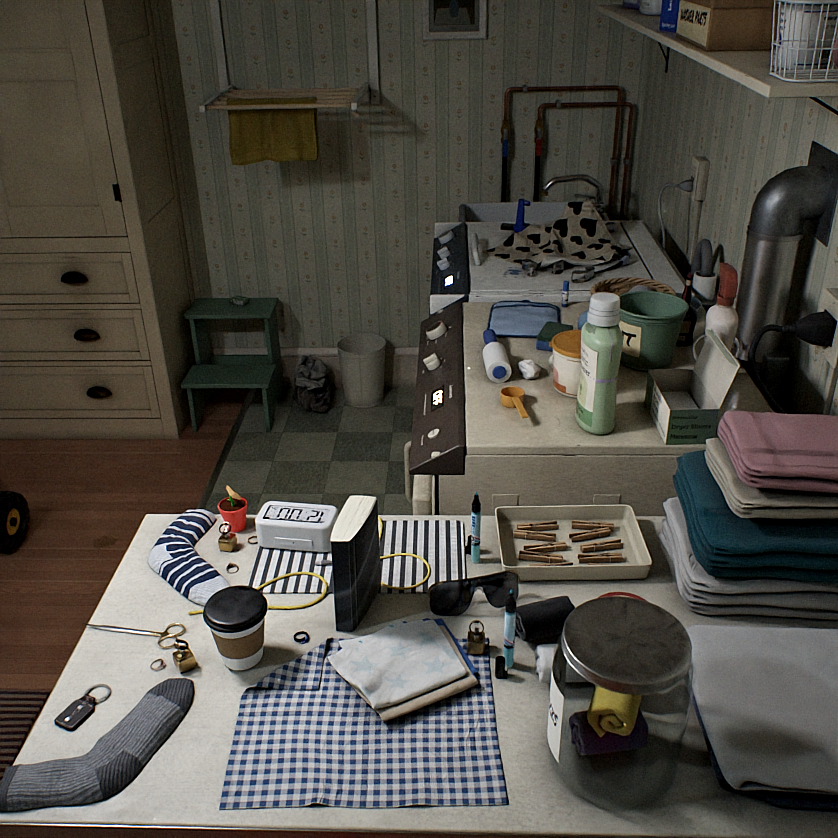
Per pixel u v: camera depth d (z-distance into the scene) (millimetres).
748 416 1350
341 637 1311
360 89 3213
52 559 2930
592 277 2417
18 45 2913
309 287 3803
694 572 1317
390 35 3303
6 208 3178
